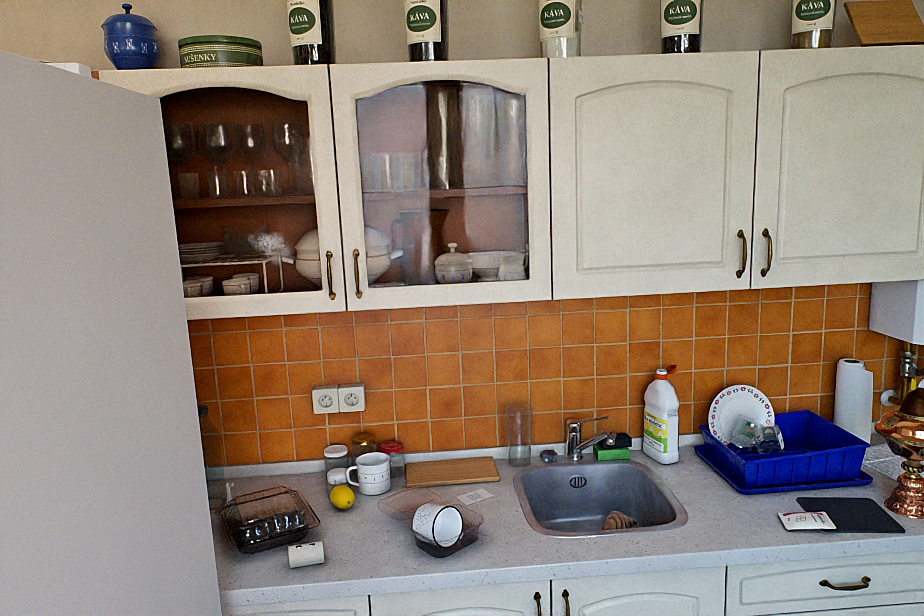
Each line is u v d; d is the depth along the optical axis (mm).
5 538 678
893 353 2091
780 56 1601
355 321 1946
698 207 1653
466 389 2009
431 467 1964
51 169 796
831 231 1689
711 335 2036
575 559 1493
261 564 1527
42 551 739
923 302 1846
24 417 719
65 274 814
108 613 878
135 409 986
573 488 1974
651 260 1668
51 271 784
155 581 1025
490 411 2027
